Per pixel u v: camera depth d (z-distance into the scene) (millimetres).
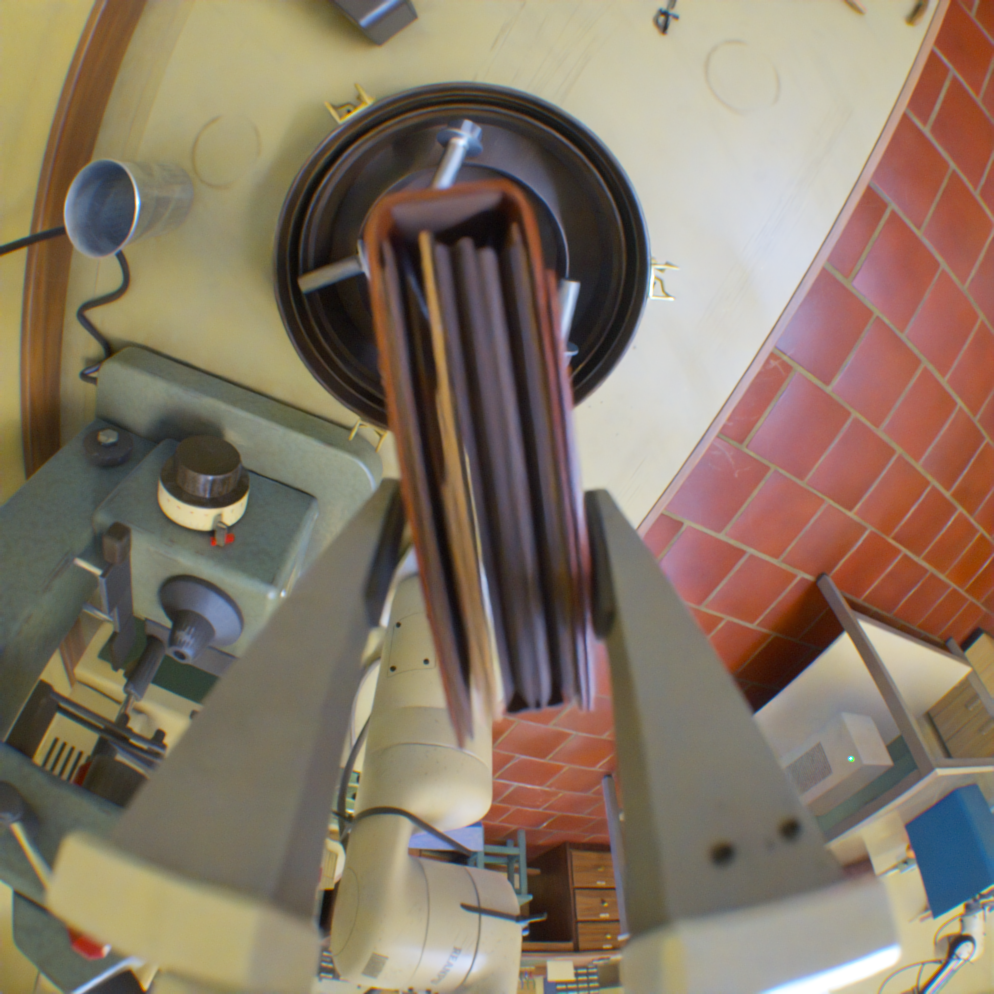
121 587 255
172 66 236
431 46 250
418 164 295
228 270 328
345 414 393
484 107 231
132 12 194
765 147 280
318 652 67
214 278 330
